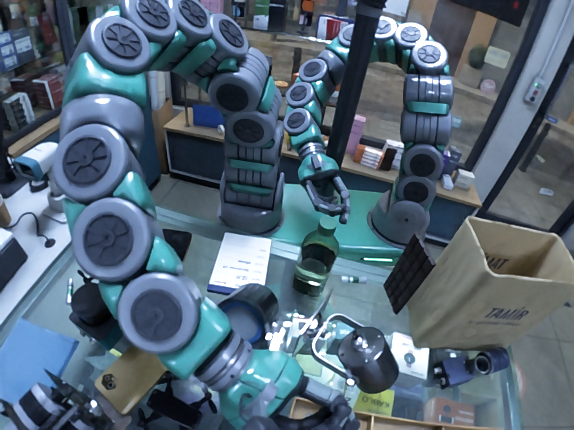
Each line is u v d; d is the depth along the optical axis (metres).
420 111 0.584
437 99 0.568
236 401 0.236
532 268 0.434
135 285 0.223
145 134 1.799
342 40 0.664
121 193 0.238
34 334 0.385
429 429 0.356
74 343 0.393
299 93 0.674
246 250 0.583
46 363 0.358
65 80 0.285
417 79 0.578
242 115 0.499
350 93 0.642
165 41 0.325
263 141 0.546
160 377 0.379
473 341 0.435
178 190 2.141
